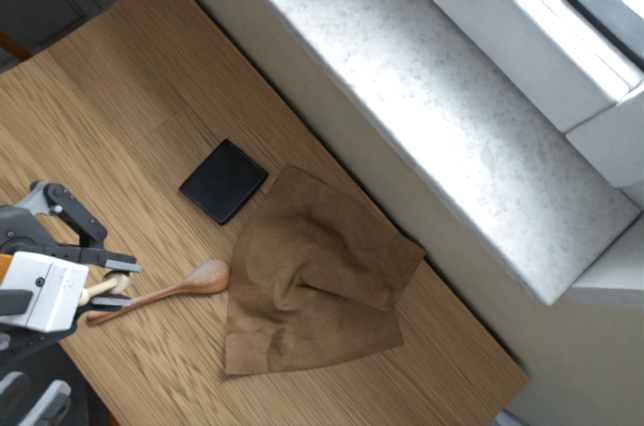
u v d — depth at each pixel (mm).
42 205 274
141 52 657
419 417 577
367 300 574
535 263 336
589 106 298
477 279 523
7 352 262
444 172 347
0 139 621
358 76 359
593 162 332
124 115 637
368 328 587
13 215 254
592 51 286
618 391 406
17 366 1108
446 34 370
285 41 496
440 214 470
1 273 219
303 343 569
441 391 585
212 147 634
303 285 597
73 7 1512
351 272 571
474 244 449
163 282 594
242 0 521
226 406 568
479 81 363
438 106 357
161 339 580
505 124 357
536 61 310
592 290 313
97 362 571
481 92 362
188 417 563
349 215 616
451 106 358
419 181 453
